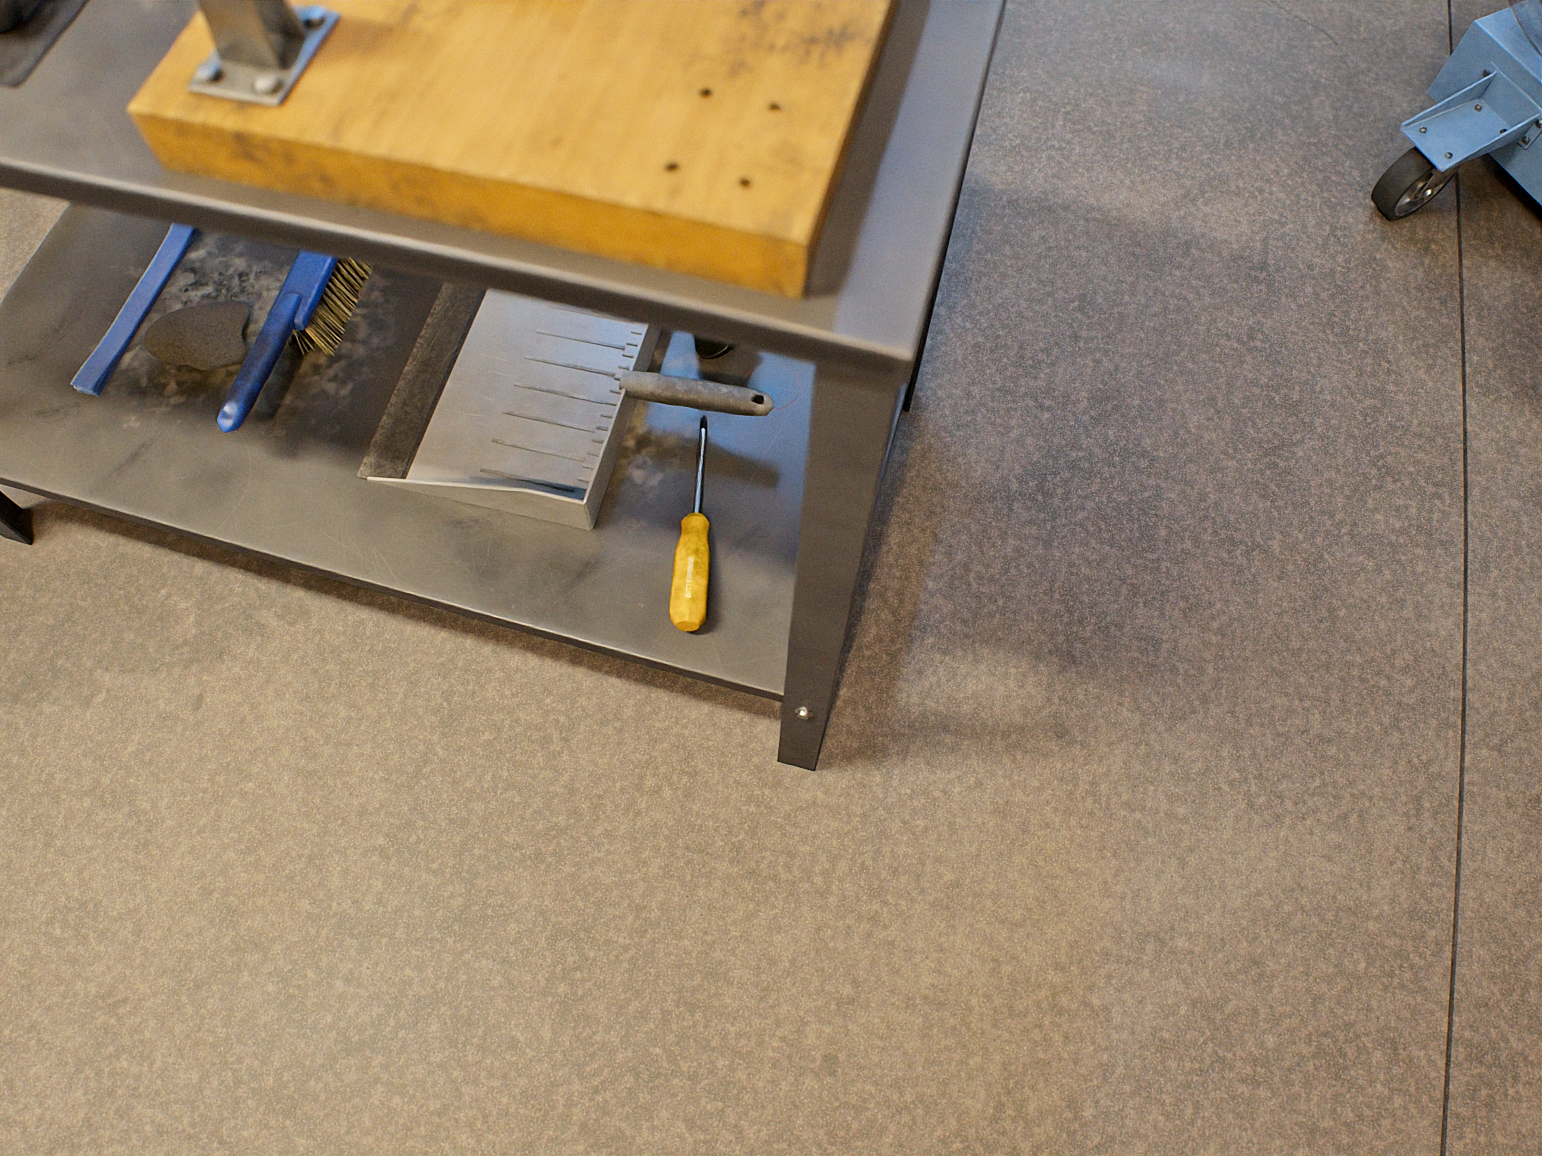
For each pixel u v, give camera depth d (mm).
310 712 1065
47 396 999
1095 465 1191
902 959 982
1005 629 1112
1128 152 1381
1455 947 989
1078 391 1229
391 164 446
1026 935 991
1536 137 1238
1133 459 1195
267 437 982
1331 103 1433
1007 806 1040
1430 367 1256
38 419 988
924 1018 961
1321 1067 943
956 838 1027
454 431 982
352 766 1044
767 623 917
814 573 662
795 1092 934
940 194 484
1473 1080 938
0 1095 913
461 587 926
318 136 447
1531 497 1187
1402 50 1483
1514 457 1208
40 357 1017
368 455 975
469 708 1070
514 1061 940
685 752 1057
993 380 1233
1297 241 1329
